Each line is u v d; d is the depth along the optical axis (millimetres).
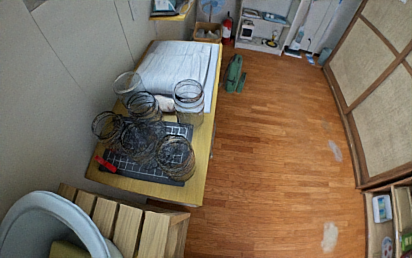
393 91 891
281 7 1731
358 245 930
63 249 237
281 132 1530
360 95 1296
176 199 455
